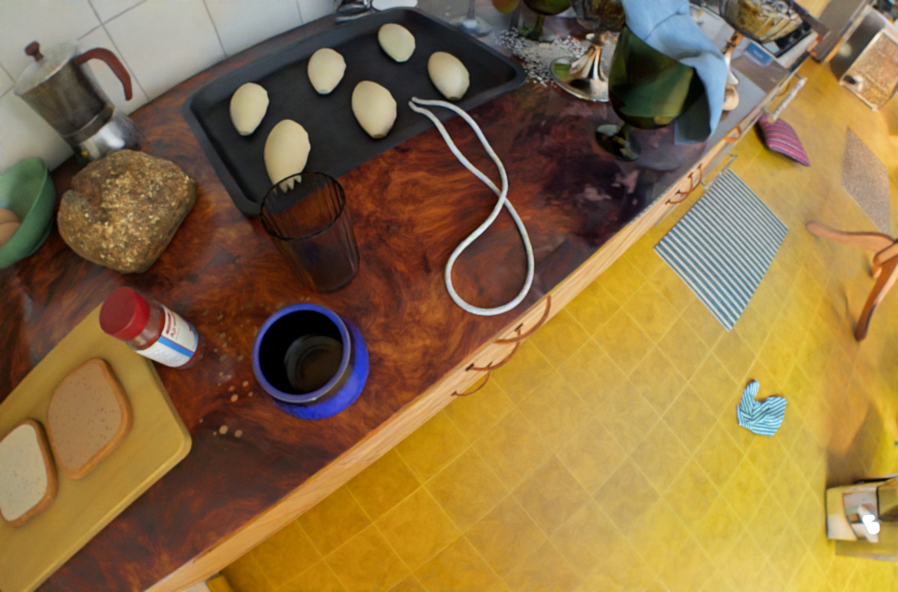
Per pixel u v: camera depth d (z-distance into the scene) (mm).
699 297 1331
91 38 329
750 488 1039
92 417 262
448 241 359
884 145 2085
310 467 279
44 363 289
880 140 2110
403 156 402
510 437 1140
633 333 1275
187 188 348
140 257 319
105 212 292
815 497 996
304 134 394
